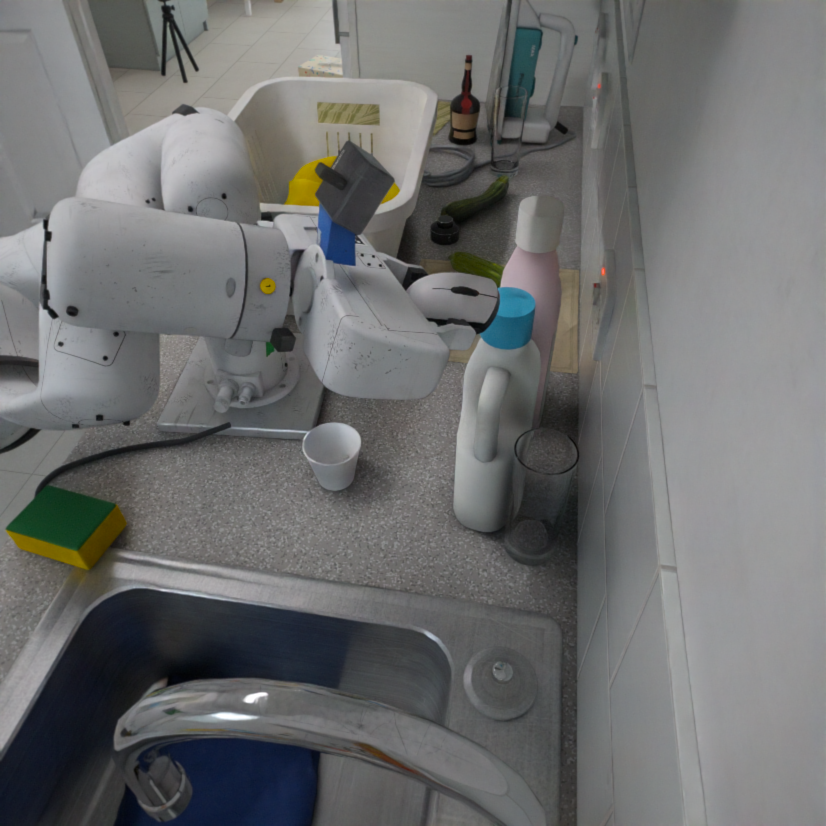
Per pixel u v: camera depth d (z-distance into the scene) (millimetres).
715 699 302
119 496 810
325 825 719
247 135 1120
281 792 732
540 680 646
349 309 419
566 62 1382
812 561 227
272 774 747
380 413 902
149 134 782
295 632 729
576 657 664
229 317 431
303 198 1116
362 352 415
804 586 231
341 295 429
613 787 443
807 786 216
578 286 1099
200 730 281
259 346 849
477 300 508
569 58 1378
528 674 642
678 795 310
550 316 736
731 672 287
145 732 297
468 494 726
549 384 938
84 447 866
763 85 339
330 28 4948
